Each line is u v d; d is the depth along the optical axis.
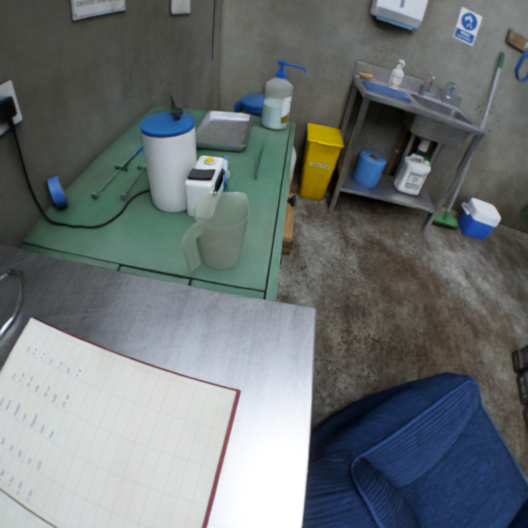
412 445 0.611
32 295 0.323
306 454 0.251
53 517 0.156
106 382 0.261
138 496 0.194
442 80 1.495
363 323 1.400
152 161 0.490
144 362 0.292
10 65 0.325
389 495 0.464
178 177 0.520
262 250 0.537
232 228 0.567
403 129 1.819
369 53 1.481
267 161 0.754
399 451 0.602
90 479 0.193
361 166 1.765
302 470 0.240
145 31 0.735
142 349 0.305
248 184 0.672
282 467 0.240
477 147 1.776
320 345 1.298
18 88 0.367
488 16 1.081
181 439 0.237
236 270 0.499
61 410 0.230
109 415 0.239
